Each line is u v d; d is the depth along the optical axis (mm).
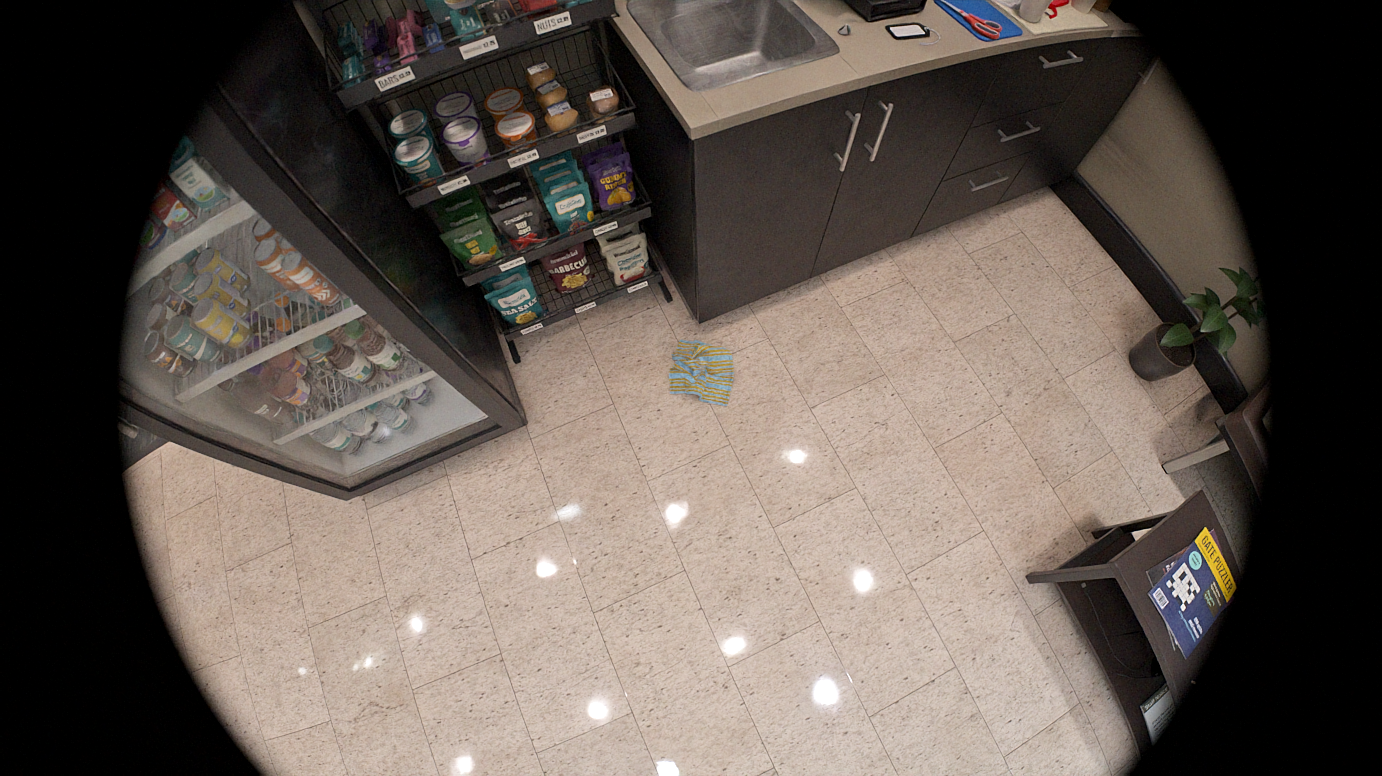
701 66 1240
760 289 1696
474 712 1378
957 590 1476
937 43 1063
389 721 1364
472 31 850
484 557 1548
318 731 1344
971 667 1391
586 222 1392
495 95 1149
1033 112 1416
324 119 870
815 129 1129
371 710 1375
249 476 1659
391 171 1237
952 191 1657
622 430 1696
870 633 1441
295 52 800
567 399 1744
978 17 1105
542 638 1457
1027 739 1304
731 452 1659
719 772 1312
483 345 1520
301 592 1507
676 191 1293
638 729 1359
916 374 1748
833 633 1444
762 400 1725
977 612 1449
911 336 1805
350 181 908
